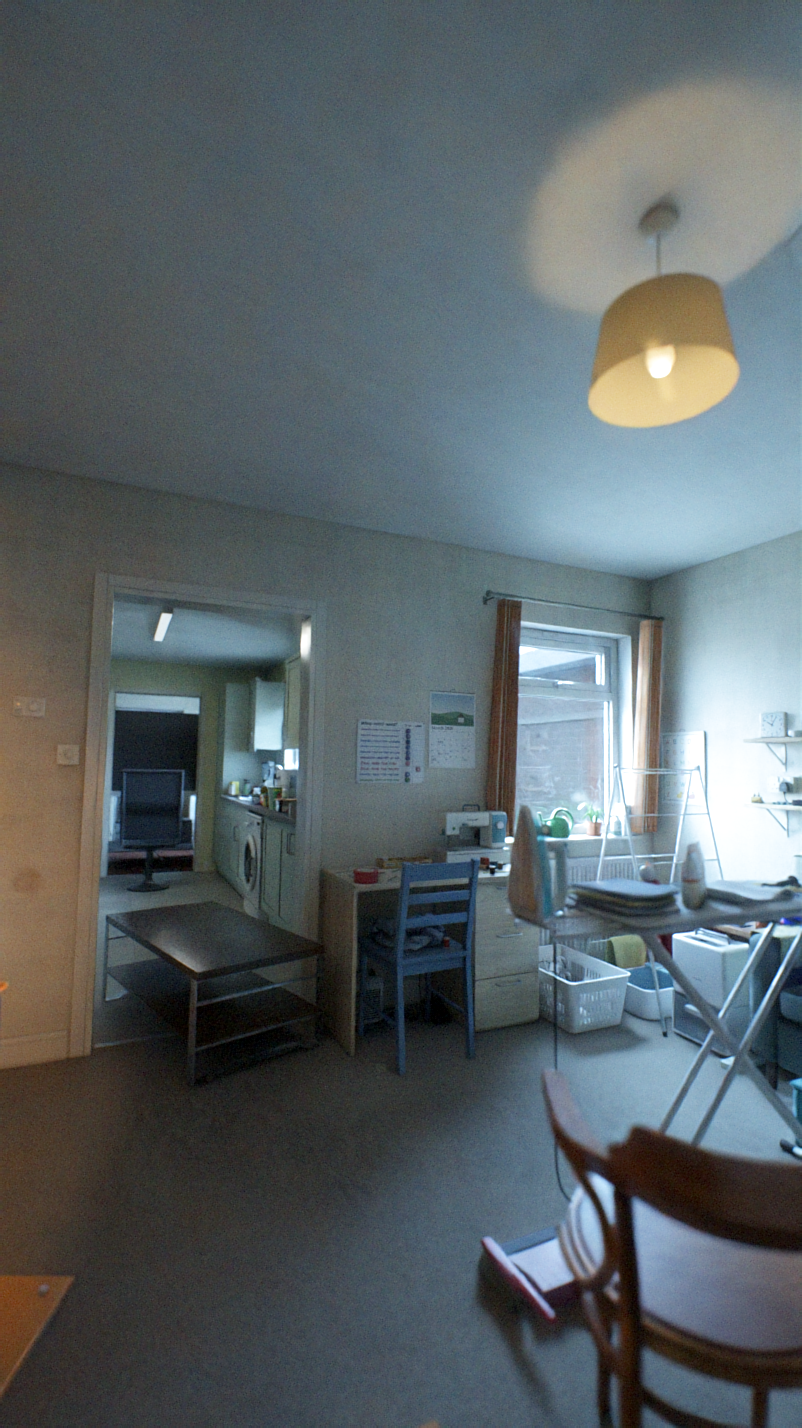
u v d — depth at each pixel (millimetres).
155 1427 1200
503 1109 2333
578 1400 1264
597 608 3920
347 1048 2769
